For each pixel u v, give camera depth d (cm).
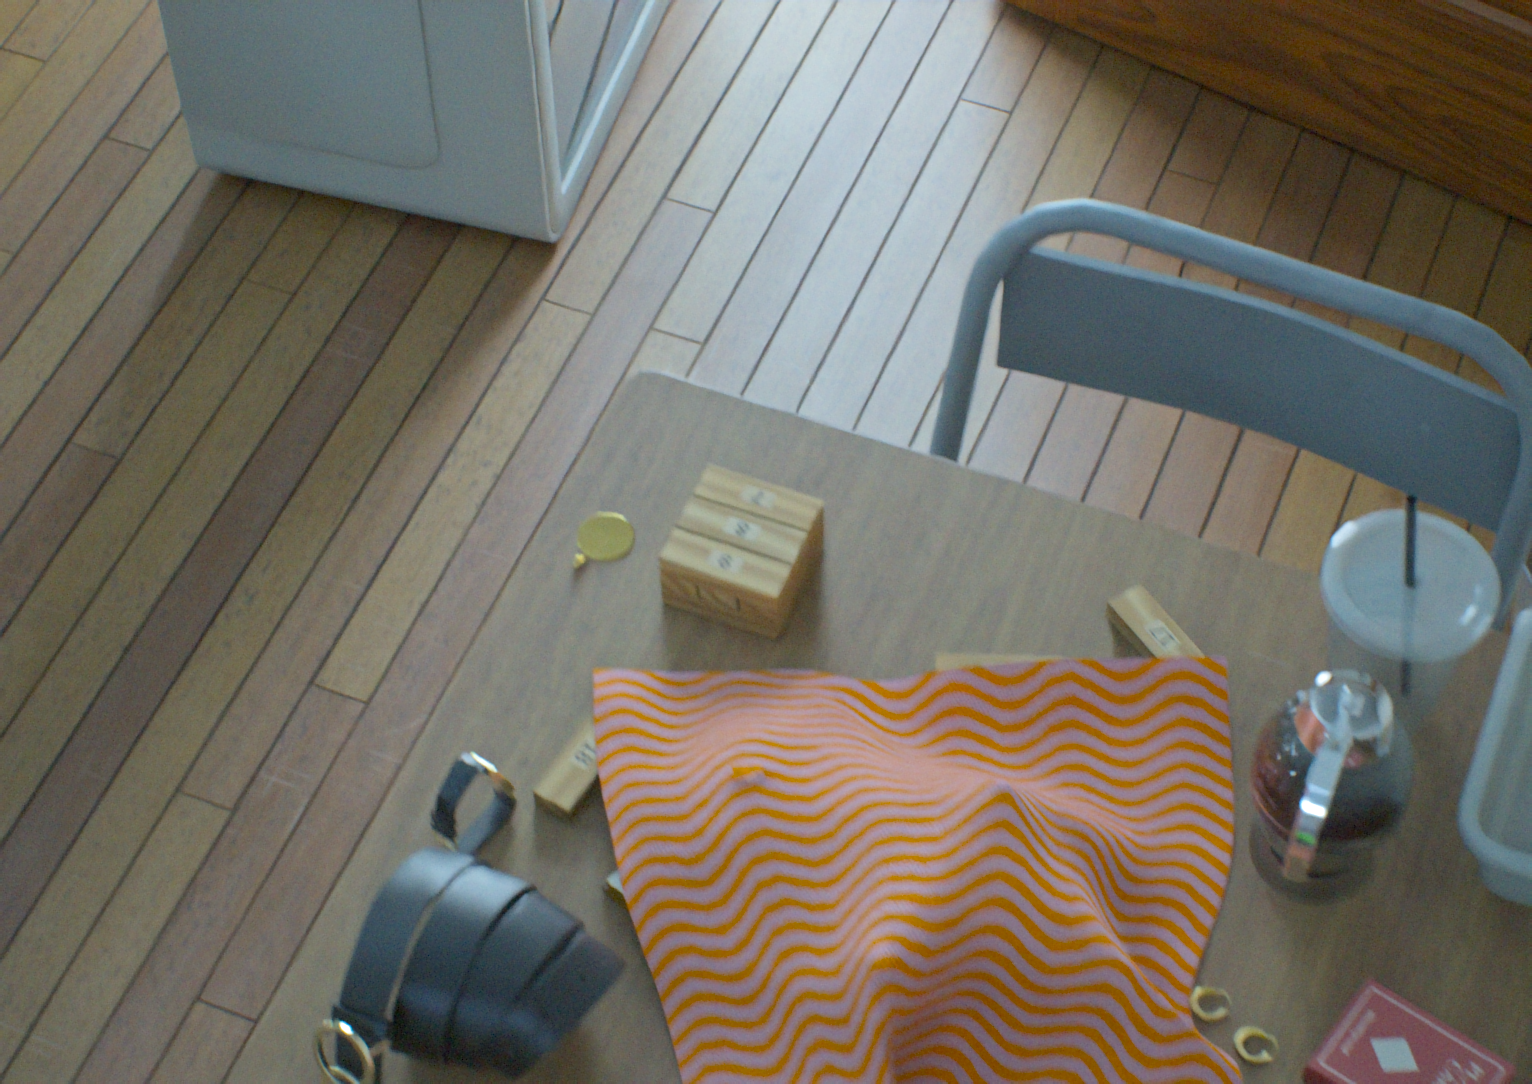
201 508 276.0
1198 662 172.8
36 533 274.4
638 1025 161.4
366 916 154.1
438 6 268.4
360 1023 152.3
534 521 275.0
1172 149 303.0
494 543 273.5
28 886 252.0
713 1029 160.1
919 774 163.0
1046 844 157.8
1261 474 277.8
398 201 291.7
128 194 299.9
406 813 169.5
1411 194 299.1
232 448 280.3
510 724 173.1
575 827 168.9
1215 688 172.4
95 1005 245.2
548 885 166.6
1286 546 272.8
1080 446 279.9
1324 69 295.8
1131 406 282.8
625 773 168.6
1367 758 155.5
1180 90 307.9
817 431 185.9
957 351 198.6
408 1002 153.1
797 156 302.5
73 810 256.5
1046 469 278.3
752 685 173.5
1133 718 172.6
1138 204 298.3
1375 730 154.6
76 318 290.1
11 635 267.6
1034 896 155.1
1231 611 177.6
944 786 160.0
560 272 293.2
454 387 284.5
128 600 269.8
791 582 175.4
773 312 290.0
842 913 156.5
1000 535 181.1
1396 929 164.6
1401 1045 158.3
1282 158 302.1
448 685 264.4
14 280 293.1
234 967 247.3
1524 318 289.2
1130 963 155.6
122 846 254.3
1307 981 162.8
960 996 156.0
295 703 263.1
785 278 292.6
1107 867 162.6
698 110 306.4
